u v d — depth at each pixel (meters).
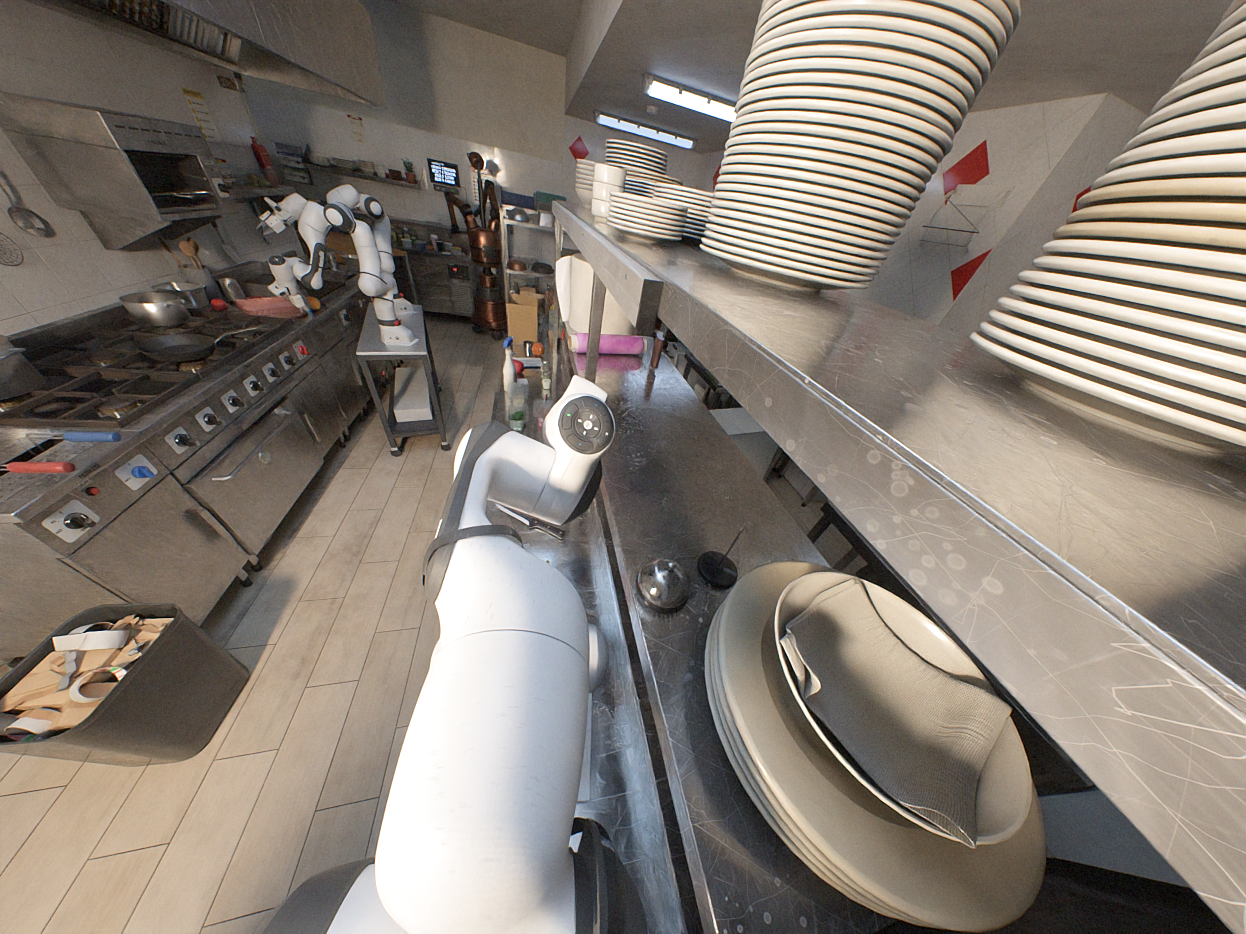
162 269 1.845
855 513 0.146
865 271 0.421
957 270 1.870
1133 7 0.952
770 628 0.391
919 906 0.227
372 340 2.130
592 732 0.711
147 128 1.453
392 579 1.782
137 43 1.723
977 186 1.768
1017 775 0.270
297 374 1.901
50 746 0.847
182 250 1.811
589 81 2.680
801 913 0.280
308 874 1.016
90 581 1.010
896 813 0.279
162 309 1.583
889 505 0.131
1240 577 0.095
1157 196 0.168
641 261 0.423
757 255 0.419
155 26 1.695
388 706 1.369
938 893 0.235
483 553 0.252
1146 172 0.172
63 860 0.952
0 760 1.070
